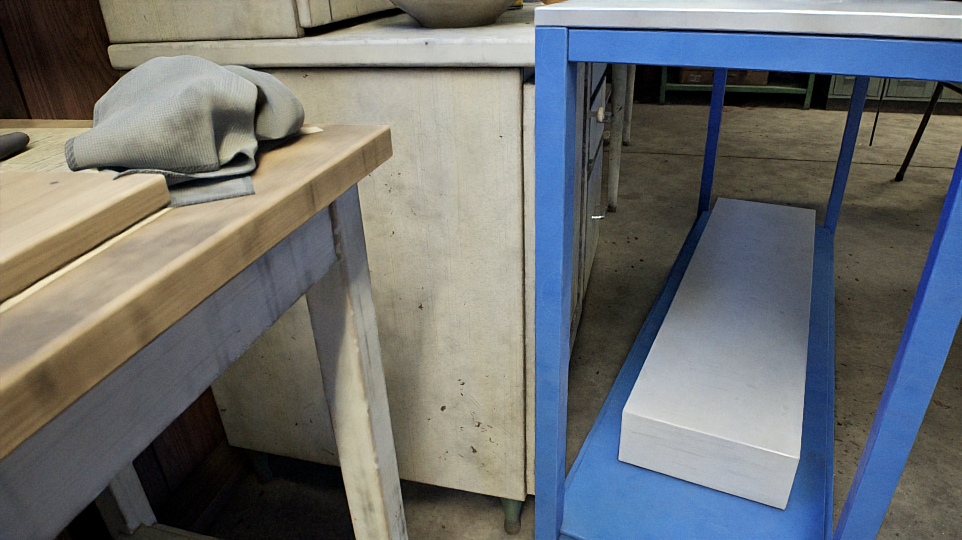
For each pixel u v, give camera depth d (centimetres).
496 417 94.9
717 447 85.0
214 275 32.0
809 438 96.8
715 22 47.3
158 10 78.3
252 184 39.2
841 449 123.4
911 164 279.6
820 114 366.8
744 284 121.6
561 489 80.5
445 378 94.0
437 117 75.1
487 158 75.9
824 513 83.8
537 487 79.7
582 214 135.4
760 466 83.1
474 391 93.6
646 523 83.9
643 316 172.1
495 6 76.1
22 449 25.2
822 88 384.1
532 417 93.5
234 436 114.5
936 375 50.8
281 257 43.2
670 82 401.6
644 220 232.3
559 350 68.4
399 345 93.4
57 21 84.3
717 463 86.2
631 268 198.1
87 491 28.6
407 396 97.8
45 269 28.3
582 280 146.8
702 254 134.1
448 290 86.4
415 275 86.7
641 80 448.0
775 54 46.5
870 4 48.3
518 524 108.5
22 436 22.1
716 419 87.3
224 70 42.6
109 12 80.4
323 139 48.8
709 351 102.1
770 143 315.9
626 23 50.4
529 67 74.7
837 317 167.3
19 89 80.5
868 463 57.1
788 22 45.0
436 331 90.3
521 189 76.6
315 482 121.8
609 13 50.6
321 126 52.7
